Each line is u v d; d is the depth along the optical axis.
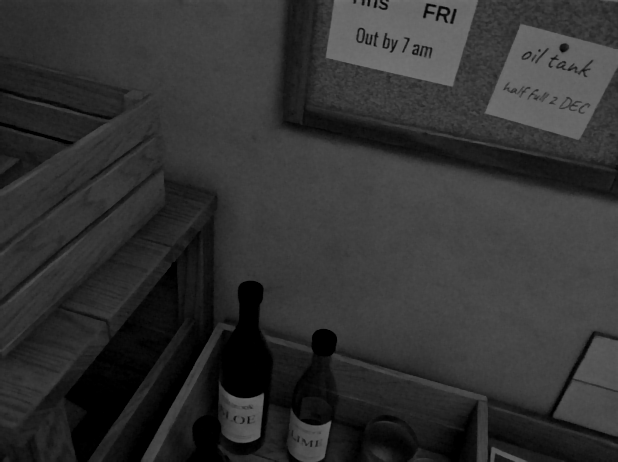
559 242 0.712
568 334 0.780
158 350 1.039
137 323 1.020
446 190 0.720
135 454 0.819
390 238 0.784
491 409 0.871
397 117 0.678
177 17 0.707
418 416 0.831
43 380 0.537
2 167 0.763
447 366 0.878
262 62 0.704
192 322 0.919
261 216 0.833
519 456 0.884
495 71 0.617
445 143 0.668
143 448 0.844
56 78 0.727
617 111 0.602
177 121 0.788
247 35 0.691
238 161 0.793
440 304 0.819
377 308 0.859
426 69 0.637
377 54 0.645
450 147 0.668
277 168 0.779
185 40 0.720
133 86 0.780
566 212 0.688
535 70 0.604
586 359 0.784
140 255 0.696
